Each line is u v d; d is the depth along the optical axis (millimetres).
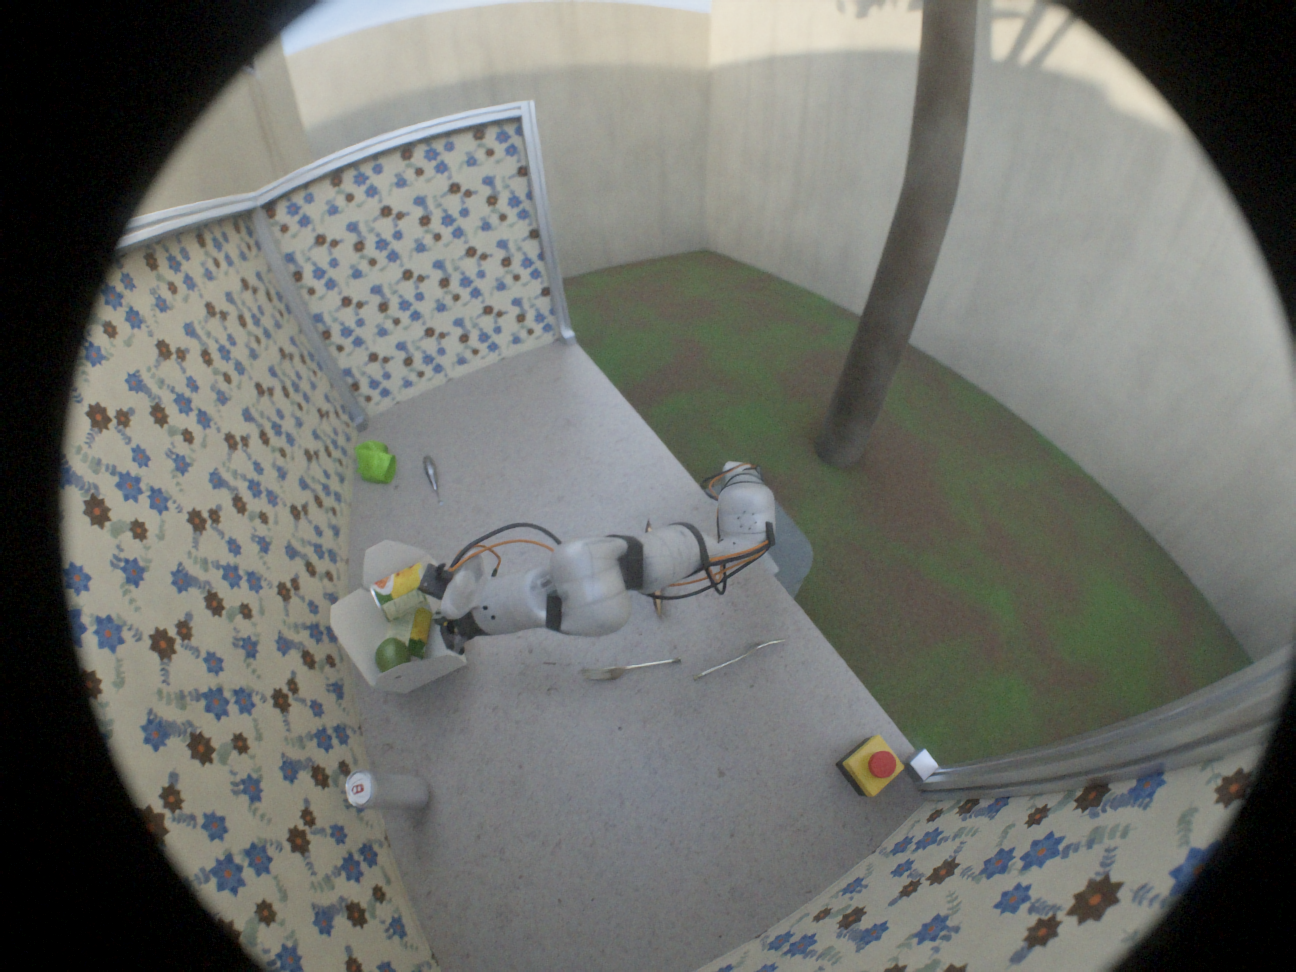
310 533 609
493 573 505
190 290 294
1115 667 1111
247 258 470
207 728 203
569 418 1024
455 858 395
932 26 486
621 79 2437
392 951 231
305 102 1174
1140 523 1628
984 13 794
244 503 418
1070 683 1115
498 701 567
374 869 321
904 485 1821
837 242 2916
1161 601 1269
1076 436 1914
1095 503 1741
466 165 750
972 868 229
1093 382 1664
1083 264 1380
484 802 460
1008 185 1501
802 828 447
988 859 224
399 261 836
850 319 3070
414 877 361
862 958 201
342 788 374
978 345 2324
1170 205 733
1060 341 1759
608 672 590
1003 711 1100
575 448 947
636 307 3152
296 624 463
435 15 1223
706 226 4204
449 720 538
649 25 2059
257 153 555
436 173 720
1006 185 1512
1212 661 965
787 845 432
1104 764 180
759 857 423
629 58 2286
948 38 487
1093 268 1337
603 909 372
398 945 248
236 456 418
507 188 863
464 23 1401
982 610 1374
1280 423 597
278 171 733
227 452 395
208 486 335
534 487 866
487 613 415
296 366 697
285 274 619
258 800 220
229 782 195
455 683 580
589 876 403
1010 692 1141
